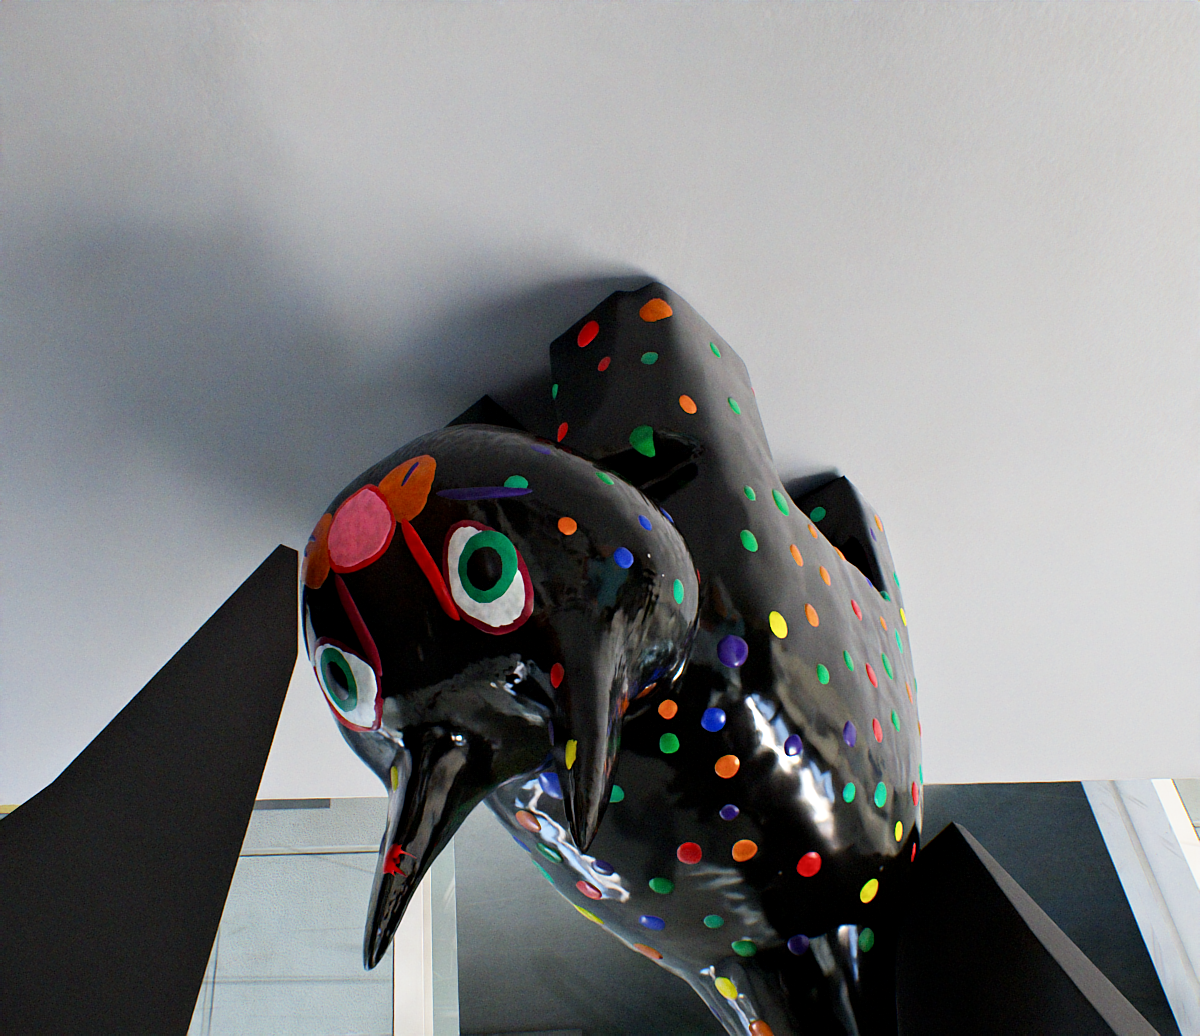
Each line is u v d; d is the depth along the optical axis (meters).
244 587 0.086
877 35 0.102
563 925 2.040
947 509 0.151
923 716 0.188
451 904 1.463
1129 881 1.579
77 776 0.061
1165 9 0.103
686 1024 2.472
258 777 0.069
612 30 0.100
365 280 0.116
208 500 0.137
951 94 0.107
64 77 0.098
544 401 0.130
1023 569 0.162
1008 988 0.111
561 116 0.105
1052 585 0.165
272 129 0.103
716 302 0.122
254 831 1.333
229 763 0.069
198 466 0.132
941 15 0.102
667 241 0.116
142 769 0.064
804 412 0.135
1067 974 0.107
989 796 1.836
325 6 0.096
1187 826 1.501
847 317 0.126
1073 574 0.164
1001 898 0.115
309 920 1.278
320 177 0.107
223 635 0.080
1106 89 0.108
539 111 0.105
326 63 0.100
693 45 0.101
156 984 0.053
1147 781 1.544
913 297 0.124
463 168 0.108
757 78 0.104
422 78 0.101
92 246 0.110
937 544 0.156
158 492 0.135
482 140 0.106
